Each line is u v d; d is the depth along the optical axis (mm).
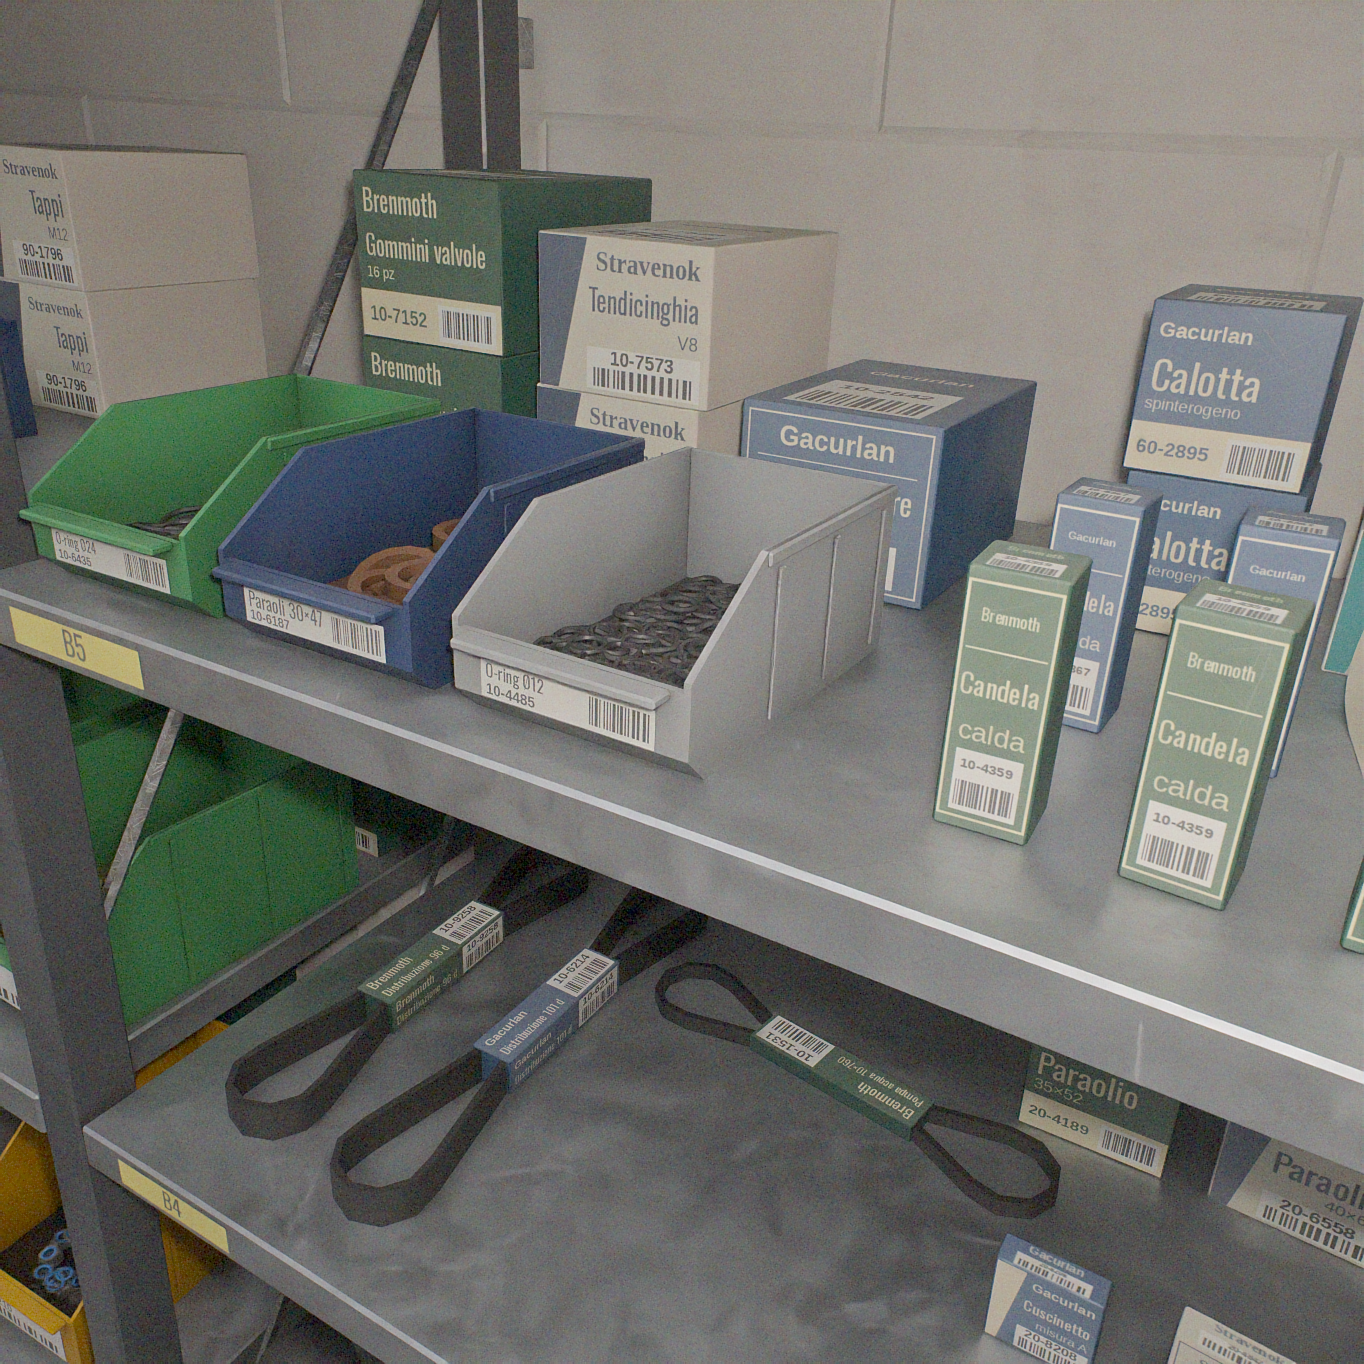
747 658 434
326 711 473
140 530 538
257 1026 801
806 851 389
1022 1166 719
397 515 593
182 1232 986
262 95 974
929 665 532
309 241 999
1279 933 360
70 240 826
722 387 624
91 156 820
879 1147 727
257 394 662
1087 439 729
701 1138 727
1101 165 677
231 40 972
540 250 633
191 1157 701
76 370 870
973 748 393
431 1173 672
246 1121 711
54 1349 943
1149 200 670
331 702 474
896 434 568
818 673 496
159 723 931
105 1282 776
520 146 839
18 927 675
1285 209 639
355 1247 650
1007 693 381
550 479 519
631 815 407
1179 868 370
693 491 570
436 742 448
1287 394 515
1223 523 545
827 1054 779
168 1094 745
